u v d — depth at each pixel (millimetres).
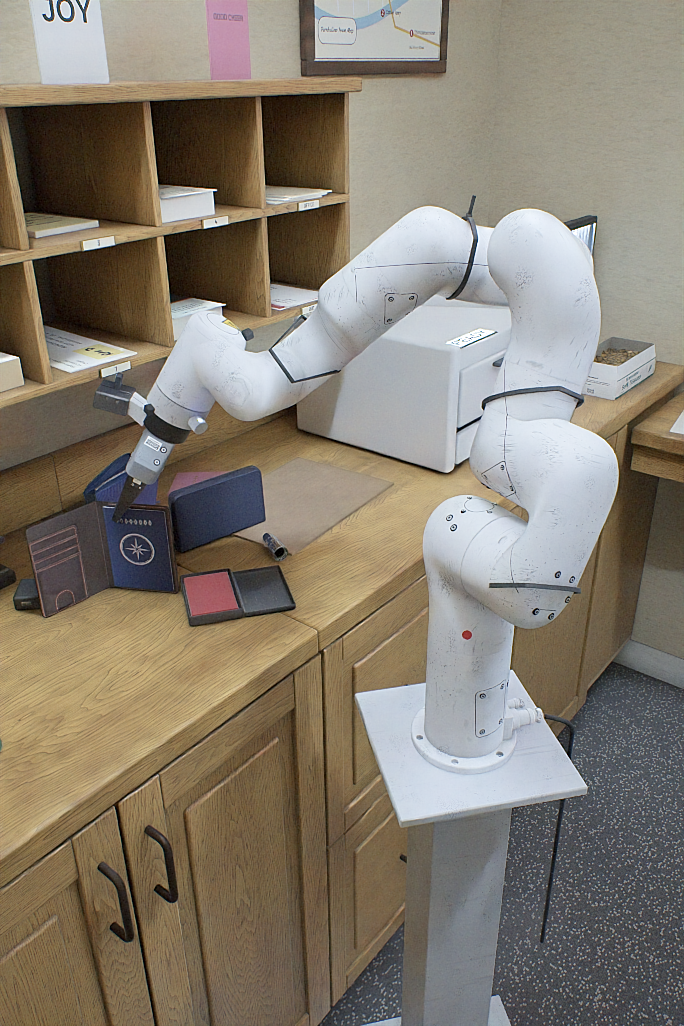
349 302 913
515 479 820
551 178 2123
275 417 1790
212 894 1103
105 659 1066
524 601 812
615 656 2386
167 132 1308
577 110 2025
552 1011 1594
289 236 1489
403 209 1969
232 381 975
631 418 1855
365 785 1371
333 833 1314
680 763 2156
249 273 1308
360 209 1849
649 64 1892
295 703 1127
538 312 806
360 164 1807
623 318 2138
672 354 2094
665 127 1918
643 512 2204
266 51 1523
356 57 1687
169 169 1335
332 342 1024
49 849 846
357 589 1202
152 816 960
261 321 1313
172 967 1075
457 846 1047
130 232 1082
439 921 1105
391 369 1518
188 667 1049
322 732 1202
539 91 2064
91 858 900
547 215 798
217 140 1251
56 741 936
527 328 822
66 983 928
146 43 1331
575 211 2116
